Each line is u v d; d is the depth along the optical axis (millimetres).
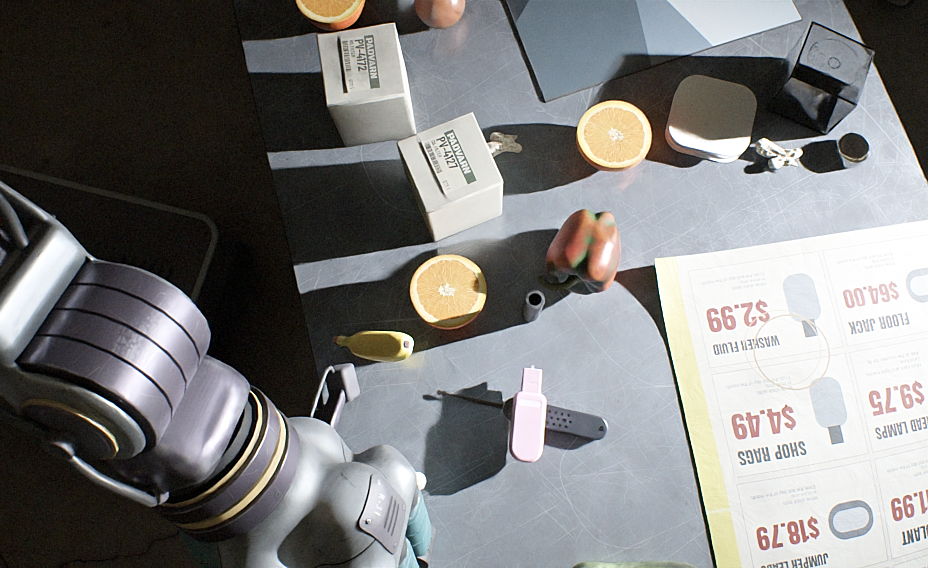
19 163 1943
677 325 777
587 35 864
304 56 872
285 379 1780
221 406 382
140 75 1993
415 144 727
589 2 875
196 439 365
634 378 768
